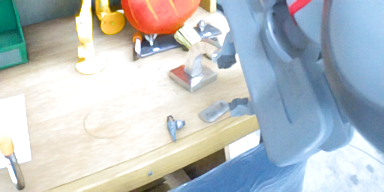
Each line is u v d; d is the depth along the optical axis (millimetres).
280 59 298
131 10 611
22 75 585
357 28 115
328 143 255
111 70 609
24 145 431
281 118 284
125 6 624
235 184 444
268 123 296
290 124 275
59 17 814
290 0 258
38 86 558
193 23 784
